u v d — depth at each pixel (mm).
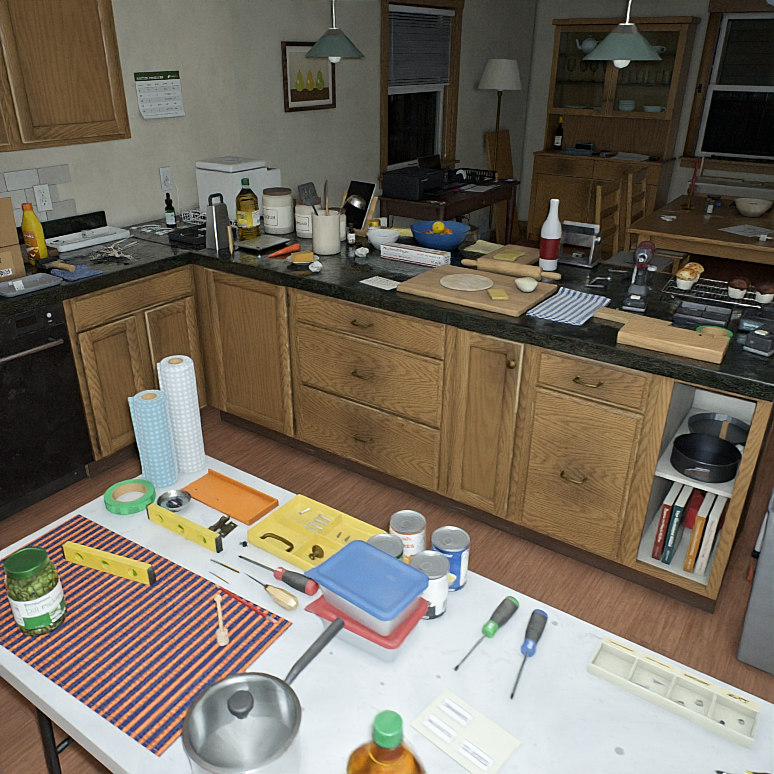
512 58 6472
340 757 1068
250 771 942
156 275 2996
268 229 3387
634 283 2434
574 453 2338
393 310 2543
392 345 2636
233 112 3904
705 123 6214
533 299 2448
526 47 6649
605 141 6661
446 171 5979
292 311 2895
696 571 2321
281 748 972
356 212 3399
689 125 6208
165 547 1516
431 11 5223
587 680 1201
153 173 3573
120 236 3275
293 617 1331
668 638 2260
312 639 1281
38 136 2719
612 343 2140
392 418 2769
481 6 5787
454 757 1065
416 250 2911
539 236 6979
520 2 6323
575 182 6526
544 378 2300
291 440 3314
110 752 1073
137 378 3043
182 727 1002
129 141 3413
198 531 1506
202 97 3704
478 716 1131
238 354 3179
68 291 2648
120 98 2964
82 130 2861
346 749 1080
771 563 1980
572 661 1239
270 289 2893
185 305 3162
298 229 3317
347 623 1224
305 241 3263
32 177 3061
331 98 4539
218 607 1232
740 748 1085
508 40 6320
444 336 2482
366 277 2749
